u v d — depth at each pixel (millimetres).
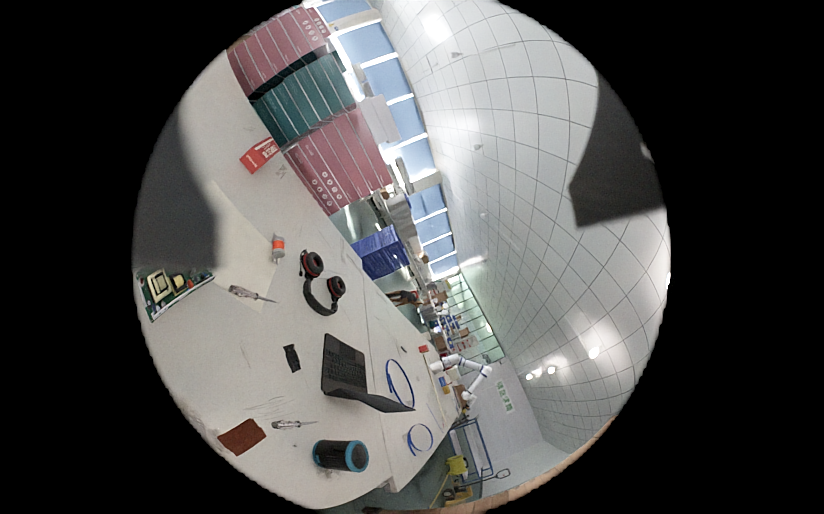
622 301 1263
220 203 291
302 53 506
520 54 1136
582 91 762
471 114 3284
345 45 3586
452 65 2607
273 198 512
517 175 2986
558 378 3351
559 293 2936
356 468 193
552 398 3713
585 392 2009
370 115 858
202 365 141
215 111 252
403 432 592
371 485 245
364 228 4674
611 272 1468
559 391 3272
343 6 1992
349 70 4465
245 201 379
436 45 2439
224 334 215
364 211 5605
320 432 280
